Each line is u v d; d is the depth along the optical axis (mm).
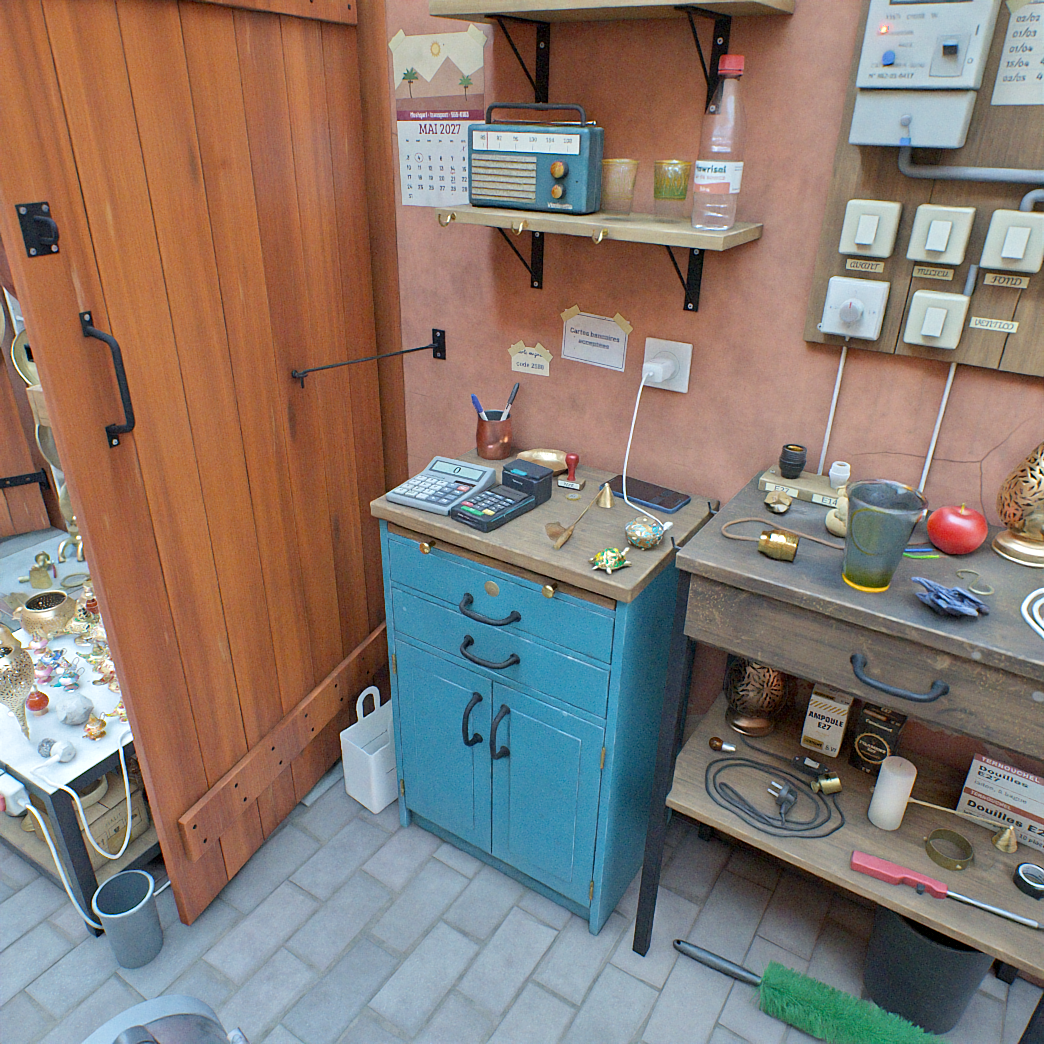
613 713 1298
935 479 1239
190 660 1381
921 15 971
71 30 973
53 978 1450
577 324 1474
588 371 1500
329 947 1515
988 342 1118
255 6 1208
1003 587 1055
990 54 1001
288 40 1309
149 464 1215
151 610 1276
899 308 1162
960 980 1302
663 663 1435
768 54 1147
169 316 1195
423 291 1639
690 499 1426
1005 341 1107
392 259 1646
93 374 1095
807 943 1537
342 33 1427
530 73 1347
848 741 1448
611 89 1284
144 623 1267
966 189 1066
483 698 1459
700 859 1706
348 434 1690
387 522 1425
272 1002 1420
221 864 1574
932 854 1219
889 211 1097
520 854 1569
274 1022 1392
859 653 1037
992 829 1273
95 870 1531
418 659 1519
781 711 1517
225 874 1593
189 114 1157
